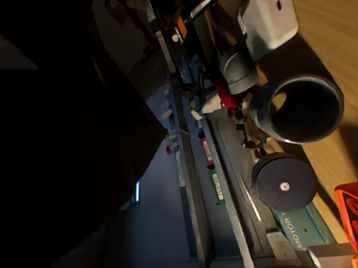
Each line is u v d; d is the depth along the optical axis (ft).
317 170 0.543
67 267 2.681
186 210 2.335
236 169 2.087
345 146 0.355
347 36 0.245
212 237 1.913
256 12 0.373
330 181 0.483
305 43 0.348
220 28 1.084
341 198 0.329
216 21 1.106
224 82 1.223
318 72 0.347
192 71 3.720
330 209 0.557
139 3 0.811
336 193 0.339
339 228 0.542
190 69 3.783
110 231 3.608
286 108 0.535
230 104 1.206
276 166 0.625
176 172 2.845
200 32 1.208
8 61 3.036
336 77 0.302
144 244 2.700
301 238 0.709
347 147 0.350
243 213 1.778
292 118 0.487
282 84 0.366
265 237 1.572
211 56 1.469
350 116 0.306
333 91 0.313
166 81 4.559
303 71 0.399
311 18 0.301
